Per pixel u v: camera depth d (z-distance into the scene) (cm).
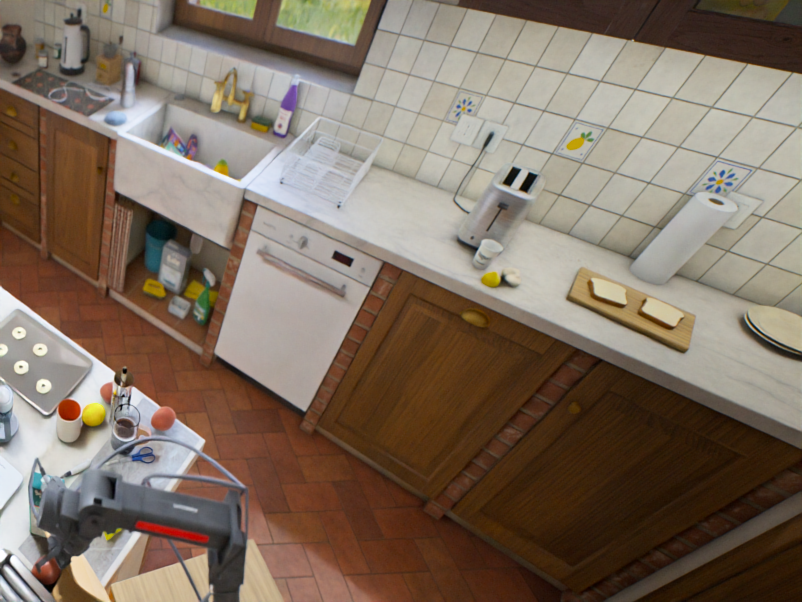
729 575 148.2
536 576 210.0
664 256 166.8
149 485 77.2
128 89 261.6
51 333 162.4
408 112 207.3
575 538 187.6
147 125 264.0
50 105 275.8
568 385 168.9
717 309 163.5
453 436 202.7
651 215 172.2
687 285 170.9
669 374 147.9
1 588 101.9
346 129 226.2
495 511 204.4
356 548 219.2
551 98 176.7
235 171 259.4
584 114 172.7
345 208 204.3
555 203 188.1
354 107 220.2
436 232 192.8
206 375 281.7
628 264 178.4
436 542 219.9
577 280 171.2
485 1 157.0
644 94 161.4
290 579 211.8
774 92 144.7
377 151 221.5
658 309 159.7
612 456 168.0
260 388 273.3
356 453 246.2
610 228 180.7
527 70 177.6
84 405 146.0
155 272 320.4
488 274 172.9
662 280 170.2
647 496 166.2
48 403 146.6
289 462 246.3
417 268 182.8
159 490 74.4
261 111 249.2
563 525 188.5
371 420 225.4
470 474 206.3
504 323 172.6
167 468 132.4
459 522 224.2
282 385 252.7
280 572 213.6
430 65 195.6
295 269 213.8
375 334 206.3
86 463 132.2
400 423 216.3
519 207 170.4
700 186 161.8
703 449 151.3
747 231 159.4
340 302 211.7
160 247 306.3
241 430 258.6
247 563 116.7
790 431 136.0
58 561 89.4
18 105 297.0
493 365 180.9
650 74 158.8
